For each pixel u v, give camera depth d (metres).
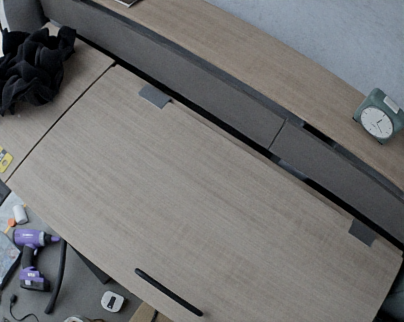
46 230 1.200
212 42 0.558
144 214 0.598
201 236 0.591
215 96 0.625
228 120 0.670
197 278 0.563
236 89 0.566
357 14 0.539
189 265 0.571
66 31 0.658
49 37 0.656
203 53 0.547
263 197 0.627
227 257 0.581
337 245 0.603
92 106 0.669
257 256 0.585
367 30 0.552
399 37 0.508
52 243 1.184
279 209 0.621
